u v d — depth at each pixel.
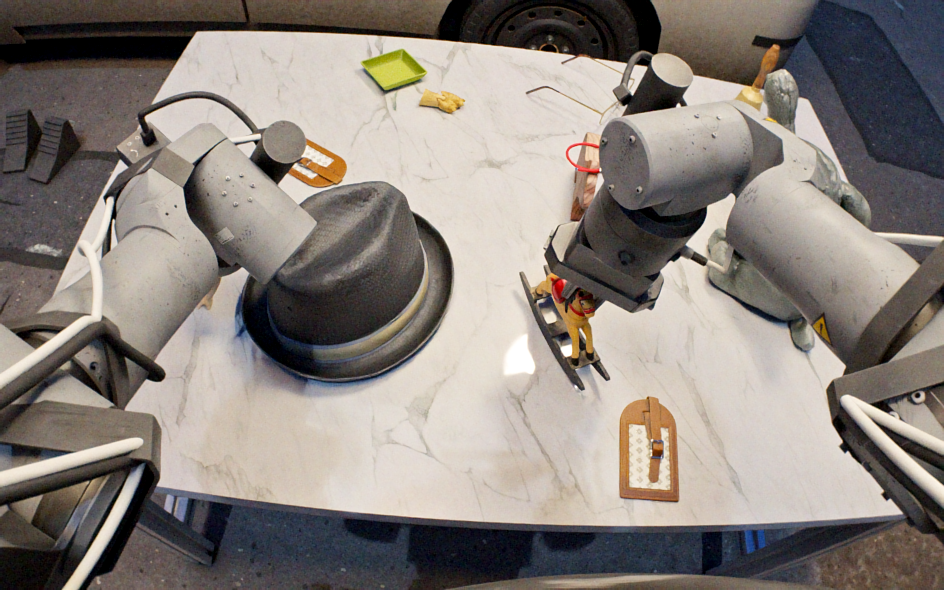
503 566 1.262
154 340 0.310
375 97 0.941
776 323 0.772
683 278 0.797
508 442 0.646
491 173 0.867
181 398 0.630
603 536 1.318
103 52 2.148
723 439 0.670
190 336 0.674
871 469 0.231
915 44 3.062
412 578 1.228
